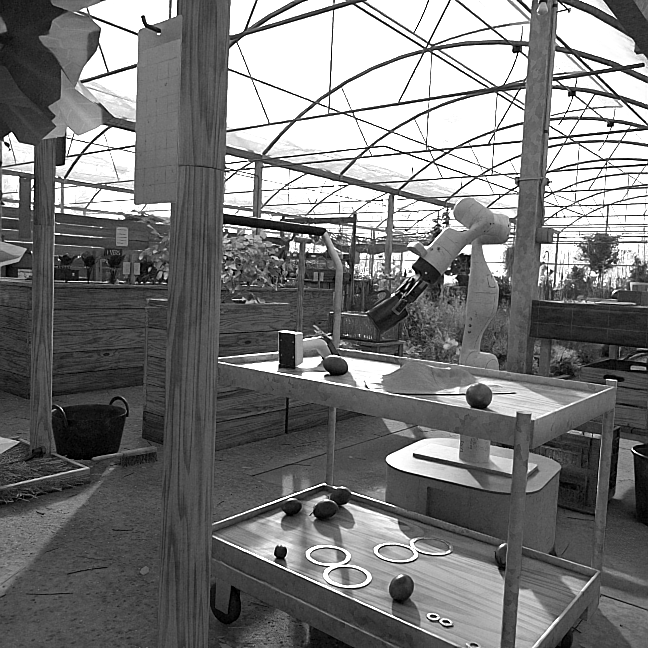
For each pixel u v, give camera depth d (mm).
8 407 3635
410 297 1543
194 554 948
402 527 1648
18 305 3919
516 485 994
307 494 1848
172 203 923
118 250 9757
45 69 716
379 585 1331
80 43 684
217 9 895
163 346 2988
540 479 1782
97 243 9534
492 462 1894
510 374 1526
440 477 1758
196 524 946
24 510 2142
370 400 1193
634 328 2634
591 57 6661
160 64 868
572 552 2015
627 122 10118
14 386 3979
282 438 3239
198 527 947
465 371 1461
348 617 1240
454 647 1094
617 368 3255
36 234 2484
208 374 938
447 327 7913
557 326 2838
